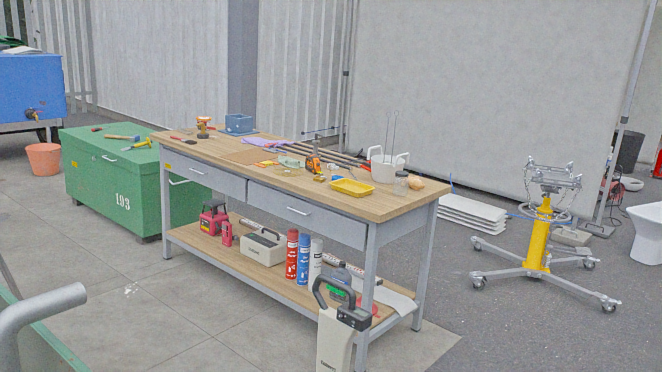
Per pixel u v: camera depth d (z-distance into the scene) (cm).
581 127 460.4
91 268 338.7
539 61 472.0
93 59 743.4
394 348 280.8
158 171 362.8
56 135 557.0
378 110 597.4
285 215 267.4
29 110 505.6
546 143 482.6
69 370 124.2
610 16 428.6
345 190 246.2
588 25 440.5
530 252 362.9
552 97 471.1
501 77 497.4
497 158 516.6
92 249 363.9
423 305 293.9
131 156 365.3
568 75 458.6
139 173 351.9
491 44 497.2
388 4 560.4
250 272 304.1
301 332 288.5
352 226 239.3
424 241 280.5
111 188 384.2
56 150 498.1
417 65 553.0
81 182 415.3
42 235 378.9
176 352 264.4
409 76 561.9
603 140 450.9
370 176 276.6
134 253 362.8
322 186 255.1
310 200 255.6
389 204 237.7
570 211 481.4
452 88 532.4
